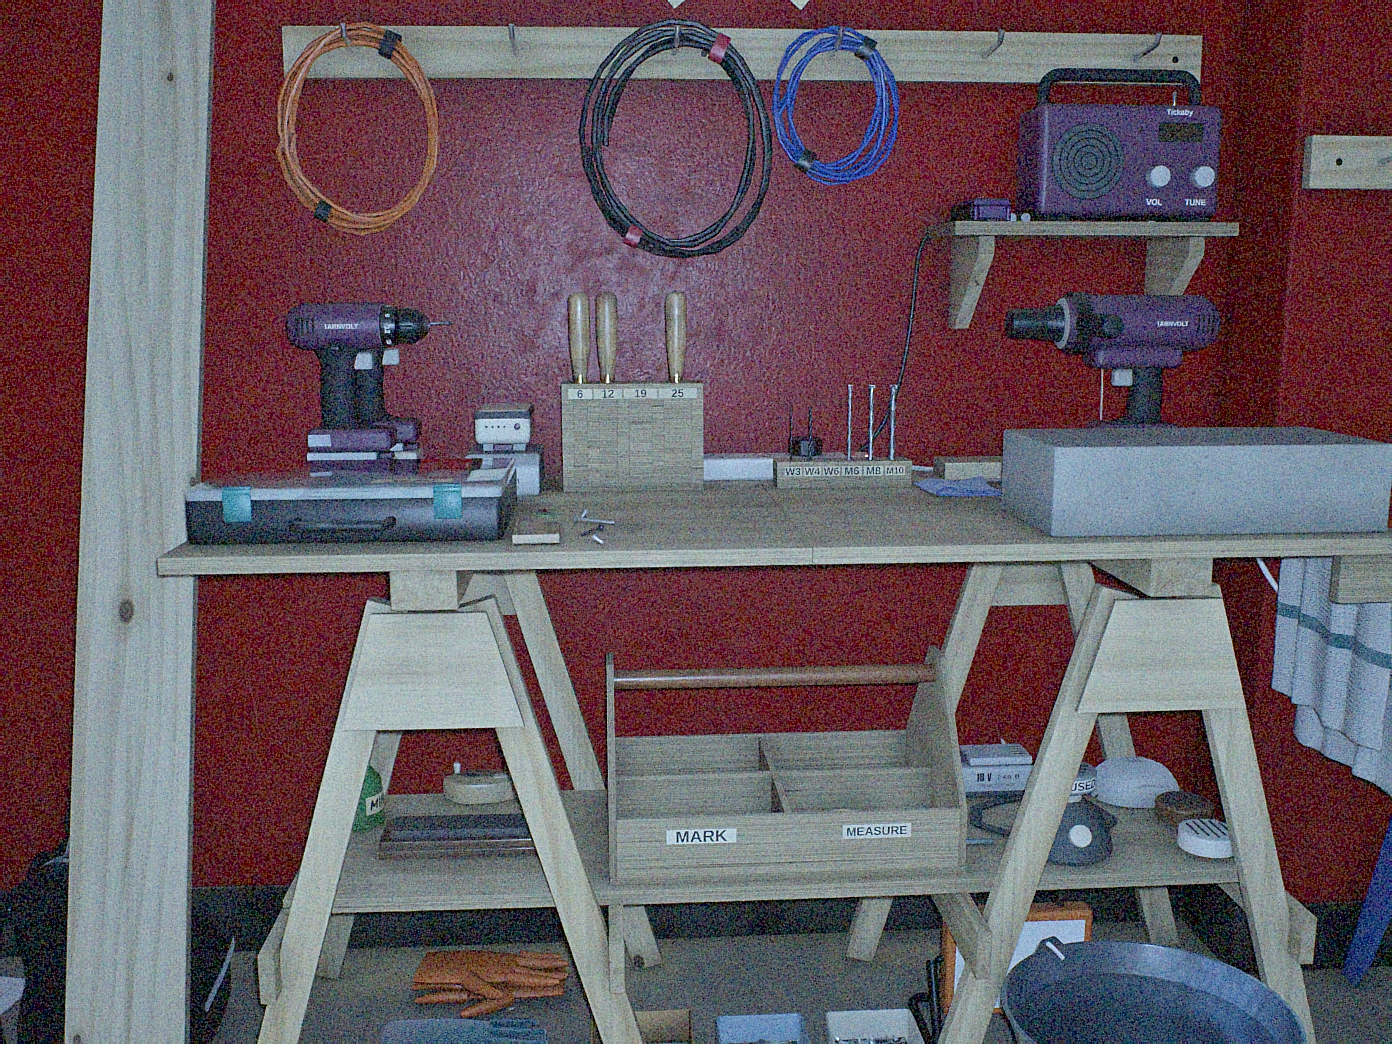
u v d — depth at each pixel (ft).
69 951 5.036
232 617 6.470
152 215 5.429
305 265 6.197
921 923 6.979
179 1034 5.022
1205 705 4.870
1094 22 6.233
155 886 5.088
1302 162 5.825
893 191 6.313
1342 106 5.792
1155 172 5.830
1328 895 6.476
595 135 5.961
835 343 6.424
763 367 6.422
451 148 6.146
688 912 6.881
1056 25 6.224
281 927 4.998
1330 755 5.675
